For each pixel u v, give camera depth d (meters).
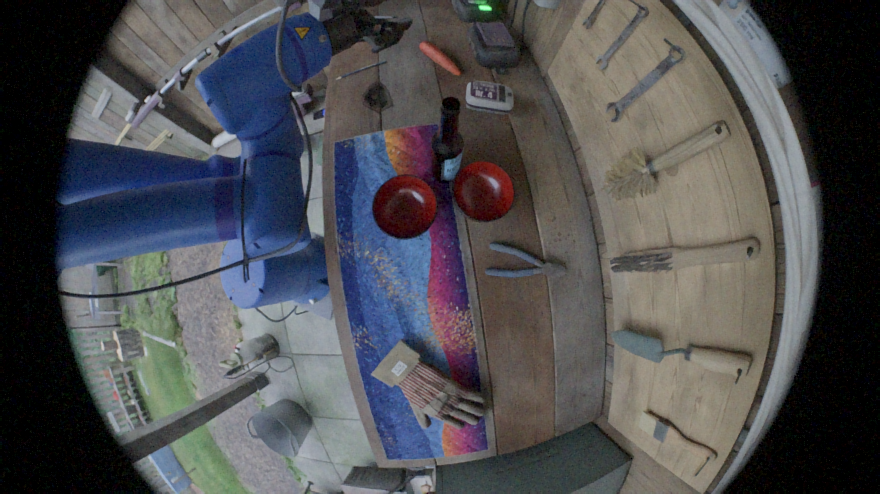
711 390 0.111
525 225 0.471
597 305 0.446
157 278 1.162
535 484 0.284
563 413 0.404
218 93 0.138
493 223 0.471
